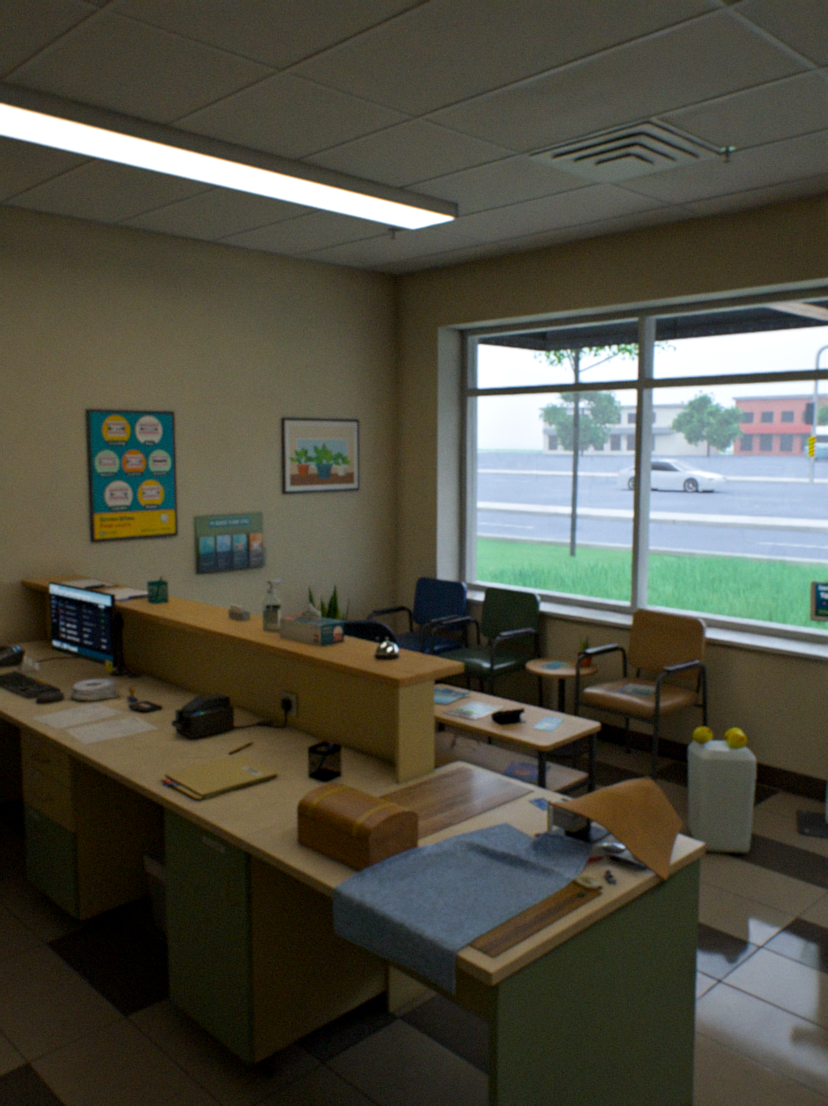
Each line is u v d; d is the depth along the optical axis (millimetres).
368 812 2358
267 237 5436
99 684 3941
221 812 2690
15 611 4929
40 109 3202
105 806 3428
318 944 2748
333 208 4475
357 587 6610
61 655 4670
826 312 6039
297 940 2690
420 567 6686
